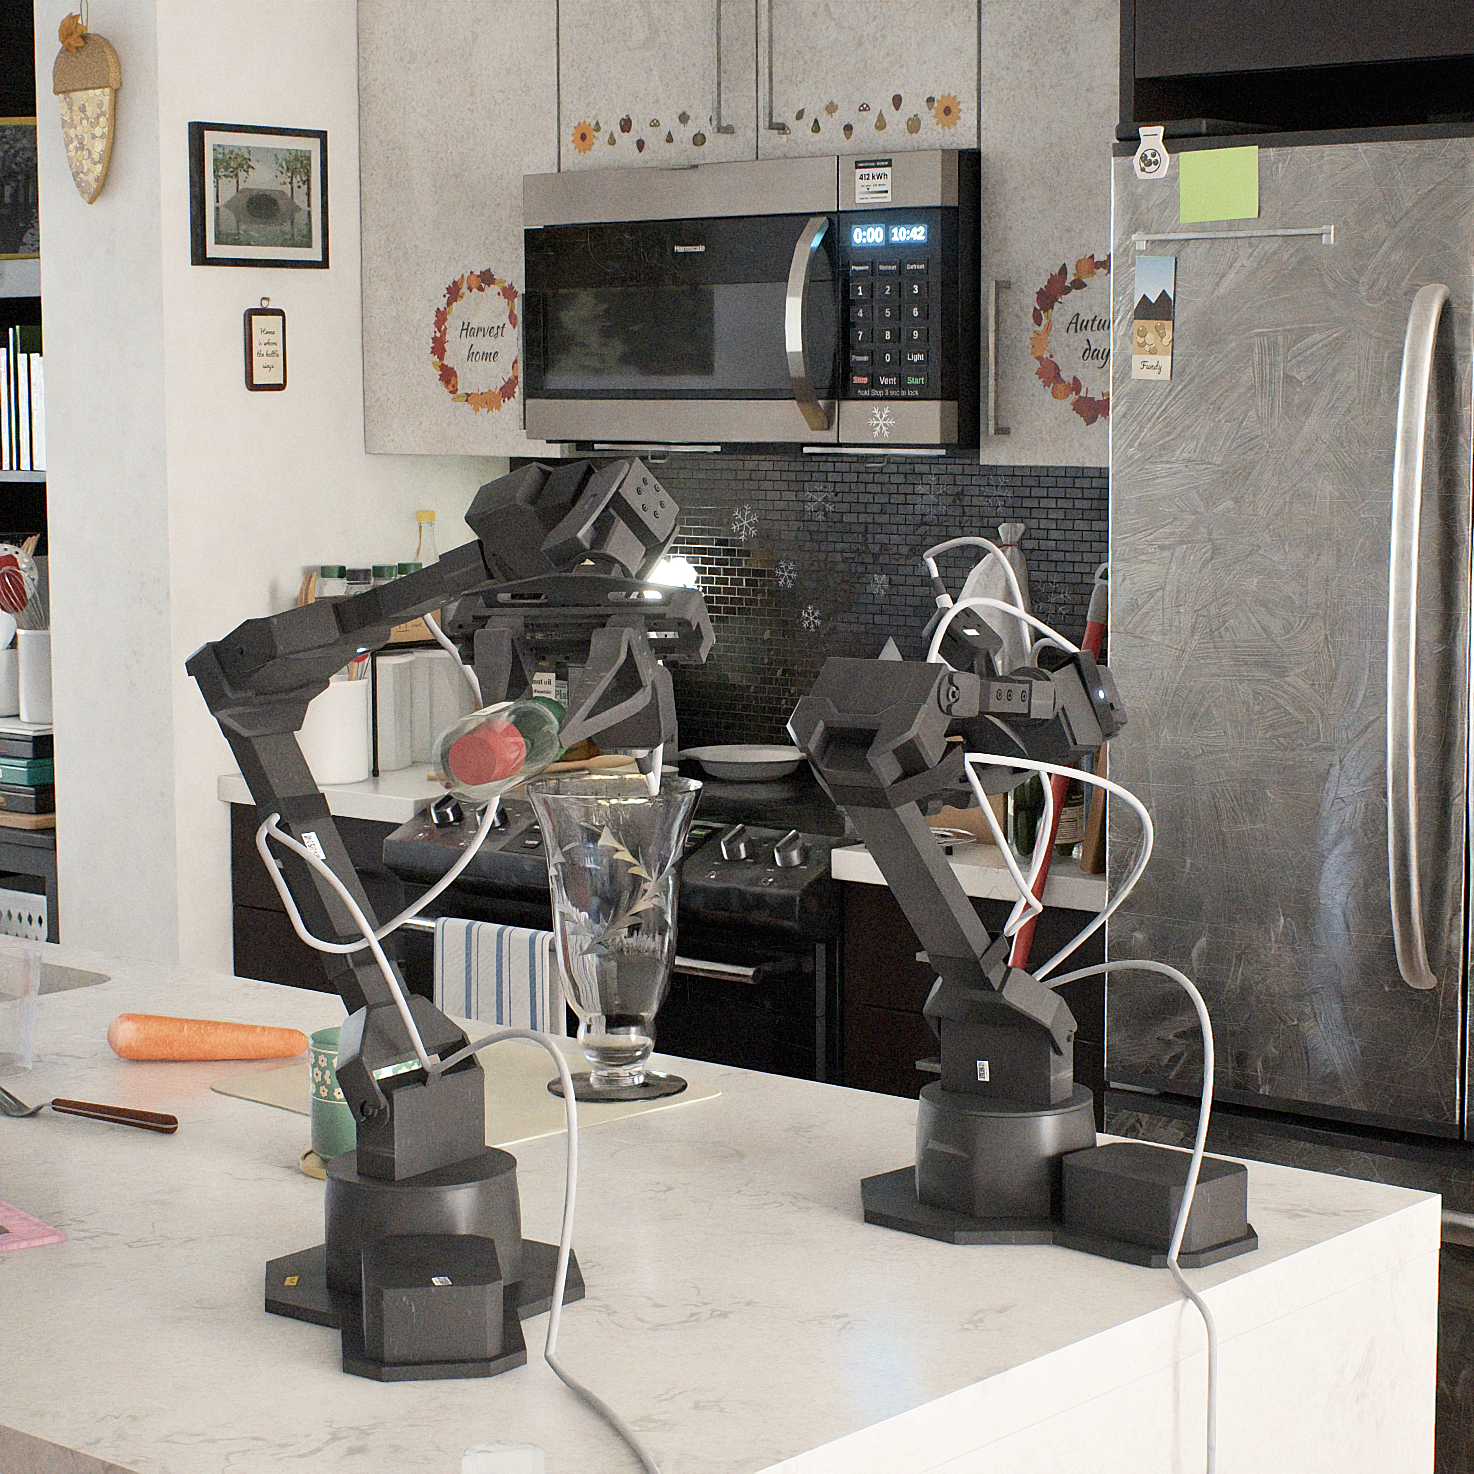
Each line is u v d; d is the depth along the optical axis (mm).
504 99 4707
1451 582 3300
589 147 4604
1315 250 3365
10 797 5108
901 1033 4002
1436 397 3291
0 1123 2535
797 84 4344
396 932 4596
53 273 4816
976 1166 2205
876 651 4752
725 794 4527
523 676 1830
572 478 1919
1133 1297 2044
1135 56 3582
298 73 4819
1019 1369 1904
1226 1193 2137
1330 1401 2195
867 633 4761
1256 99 3781
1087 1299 2040
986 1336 1962
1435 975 3352
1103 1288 2064
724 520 4925
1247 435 3439
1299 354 3389
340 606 2035
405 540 5055
